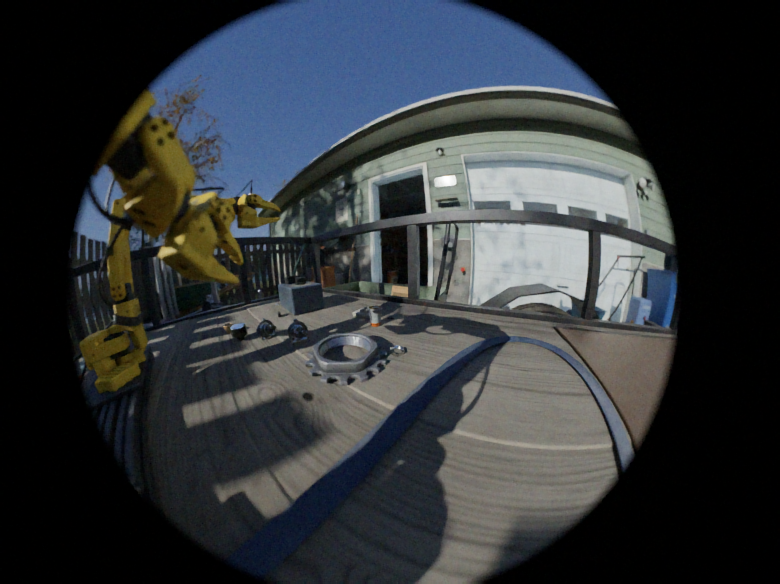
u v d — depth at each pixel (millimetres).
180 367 142
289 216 4089
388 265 5040
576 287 1029
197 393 112
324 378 183
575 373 101
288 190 3344
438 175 1716
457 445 90
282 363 222
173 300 769
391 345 277
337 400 158
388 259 5007
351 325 379
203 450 51
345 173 2605
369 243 2612
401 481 68
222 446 66
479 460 70
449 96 860
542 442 54
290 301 448
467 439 93
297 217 3817
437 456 85
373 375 199
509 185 1339
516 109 636
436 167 1700
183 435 51
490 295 1834
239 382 161
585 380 77
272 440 94
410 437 108
